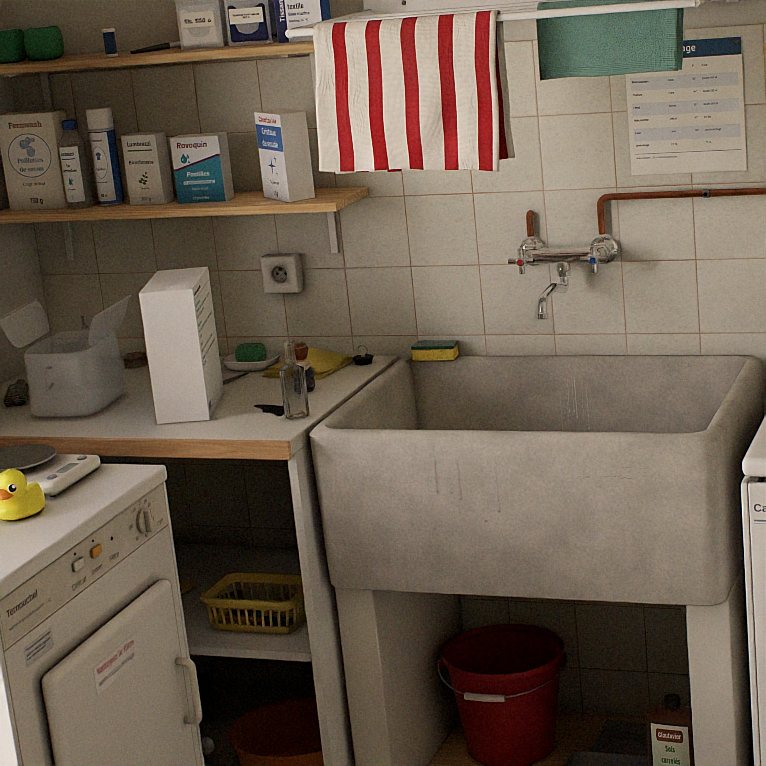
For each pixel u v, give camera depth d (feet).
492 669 12.421
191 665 10.493
